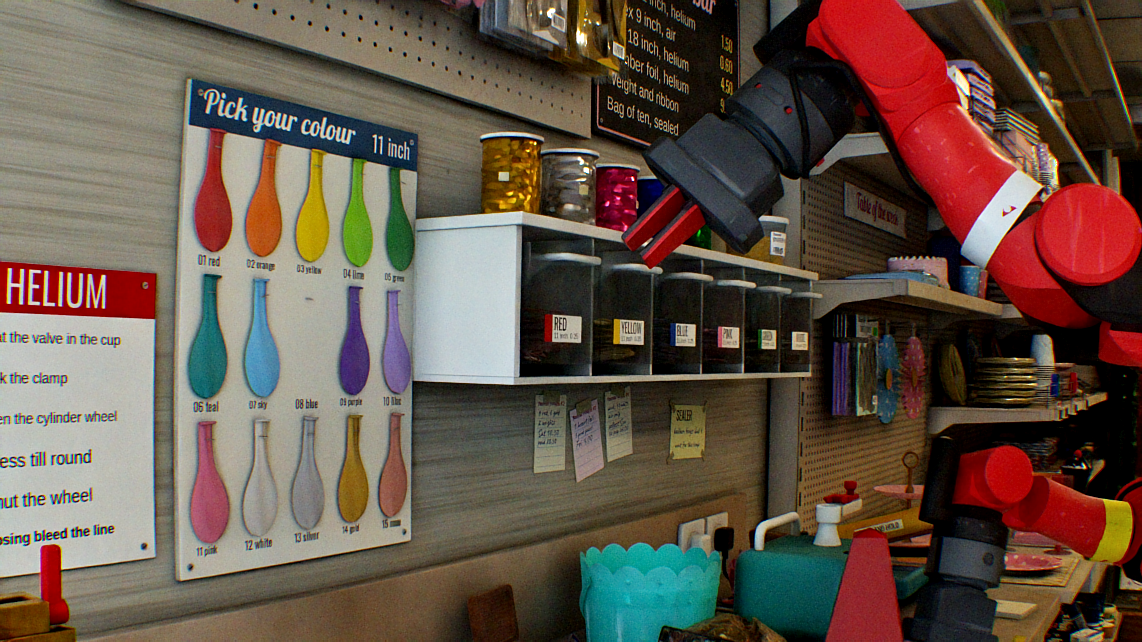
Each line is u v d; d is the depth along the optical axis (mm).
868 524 1766
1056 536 1201
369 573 1187
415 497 1255
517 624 1309
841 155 2080
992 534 1146
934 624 1124
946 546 1157
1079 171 3800
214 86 990
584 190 1330
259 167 1042
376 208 1186
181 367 964
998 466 1145
